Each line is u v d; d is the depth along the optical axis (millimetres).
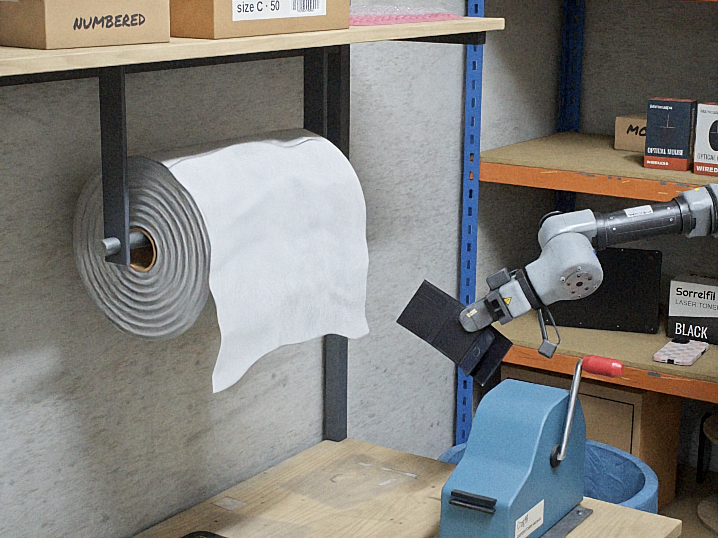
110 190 1747
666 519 2201
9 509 1917
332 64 2375
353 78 2483
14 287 1867
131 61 1504
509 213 3077
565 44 3147
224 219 1755
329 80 2385
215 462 2298
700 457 3056
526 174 2755
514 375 2926
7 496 1910
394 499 2271
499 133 2984
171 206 1756
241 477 2365
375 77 2543
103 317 2022
